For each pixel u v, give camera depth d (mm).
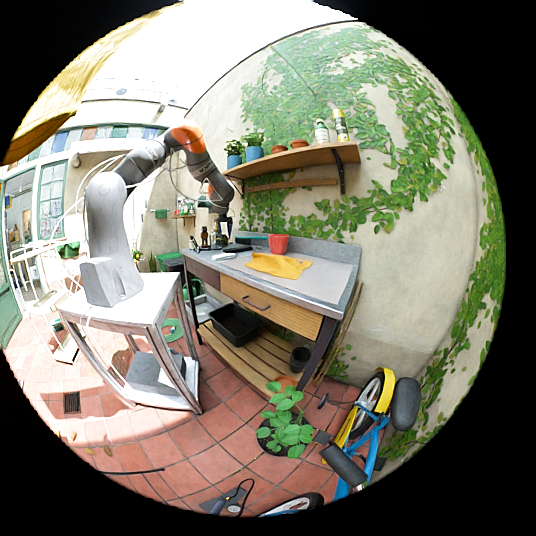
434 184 202
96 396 298
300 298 327
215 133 1137
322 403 457
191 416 456
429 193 237
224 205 813
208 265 620
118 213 339
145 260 1881
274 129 712
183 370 629
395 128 249
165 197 1918
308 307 313
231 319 1151
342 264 570
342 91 332
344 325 595
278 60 438
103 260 316
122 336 947
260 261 562
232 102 892
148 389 447
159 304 382
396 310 420
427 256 296
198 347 1033
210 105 1123
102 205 279
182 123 404
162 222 1974
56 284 826
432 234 265
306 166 645
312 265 563
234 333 976
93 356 299
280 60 429
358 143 422
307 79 414
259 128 790
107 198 286
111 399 350
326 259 663
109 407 286
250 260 634
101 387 388
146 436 231
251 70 629
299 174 694
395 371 360
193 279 1638
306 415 456
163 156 440
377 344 481
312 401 543
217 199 765
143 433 242
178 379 366
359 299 569
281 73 496
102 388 385
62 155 537
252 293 463
